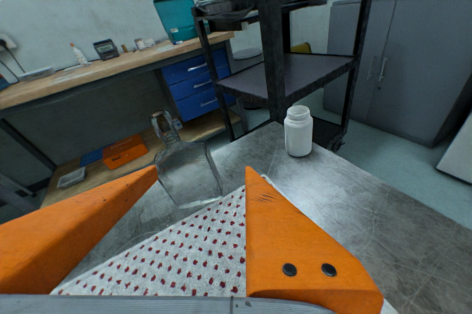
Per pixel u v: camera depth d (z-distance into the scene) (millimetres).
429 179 1140
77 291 235
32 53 1391
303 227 79
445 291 177
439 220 225
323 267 60
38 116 1567
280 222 83
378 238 222
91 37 1508
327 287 54
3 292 57
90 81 1085
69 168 1671
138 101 1888
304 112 329
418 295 179
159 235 274
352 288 54
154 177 154
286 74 1071
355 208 256
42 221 82
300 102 2186
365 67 1414
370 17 1244
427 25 1039
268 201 100
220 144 1834
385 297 182
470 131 937
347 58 1087
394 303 177
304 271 59
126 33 1603
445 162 1085
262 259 64
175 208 313
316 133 1373
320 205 268
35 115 1555
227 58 1471
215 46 1377
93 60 1510
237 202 294
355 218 245
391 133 1501
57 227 79
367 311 57
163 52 1199
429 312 169
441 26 997
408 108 1299
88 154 1797
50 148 1707
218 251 241
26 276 64
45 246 71
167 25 1541
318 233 76
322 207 266
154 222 299
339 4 1387
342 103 1726
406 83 1243
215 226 269
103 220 98
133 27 1608
